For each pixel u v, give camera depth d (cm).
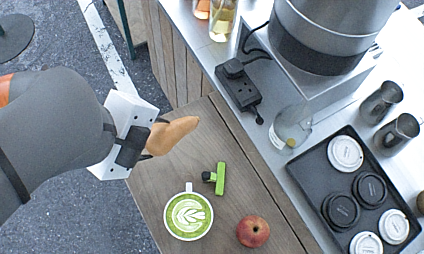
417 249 67.3
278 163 75.8
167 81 144.4
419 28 100.5
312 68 69.8
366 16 53.6
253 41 89.9
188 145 76.8
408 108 85.0
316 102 73.6
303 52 67.0
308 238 68.3
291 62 71.9
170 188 72.0
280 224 69.5
